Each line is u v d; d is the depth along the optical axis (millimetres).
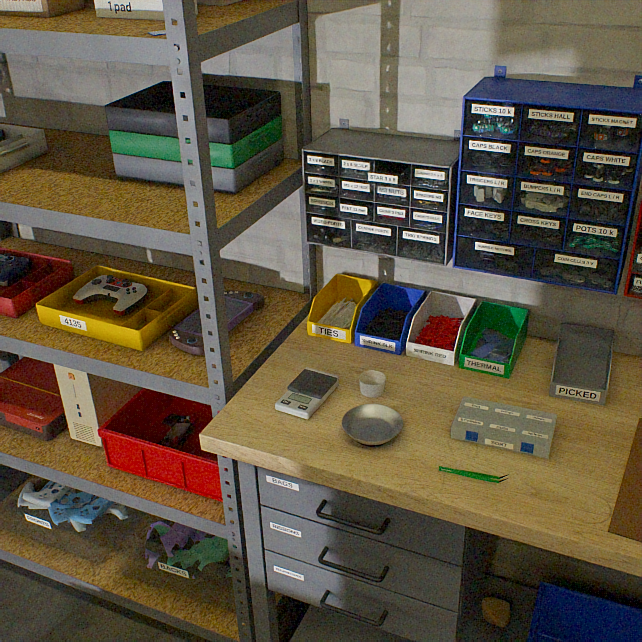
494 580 2085
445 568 1472
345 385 1605
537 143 1543
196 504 1863
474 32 1497
